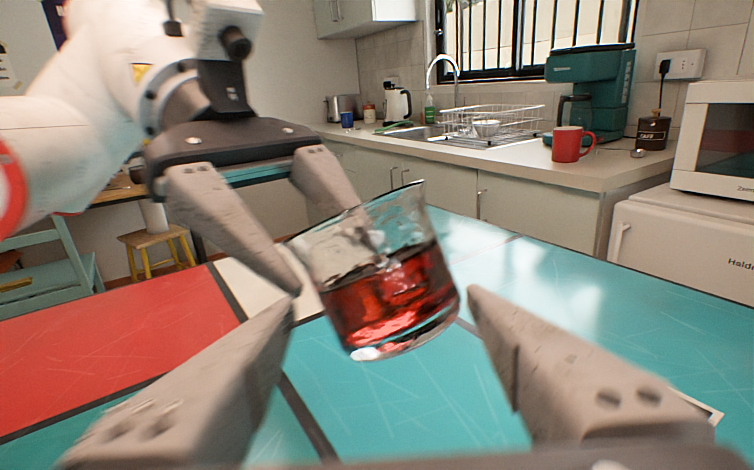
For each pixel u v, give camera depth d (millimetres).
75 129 275
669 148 1233
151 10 291
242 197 2913
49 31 2146
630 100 1441
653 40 1333
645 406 78
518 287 757
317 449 455
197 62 243
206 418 86
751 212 827
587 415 77
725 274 801
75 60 287
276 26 2712
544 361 97
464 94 2158
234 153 245
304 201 3171
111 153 321
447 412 490
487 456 65
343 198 256
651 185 1130
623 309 664
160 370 609
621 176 1013
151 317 759
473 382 534
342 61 3013
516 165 1193
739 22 1139
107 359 645
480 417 479
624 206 946
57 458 471
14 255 2146
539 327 117
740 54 1154
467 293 165
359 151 2120
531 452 65
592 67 1232
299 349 631
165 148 218
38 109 254
